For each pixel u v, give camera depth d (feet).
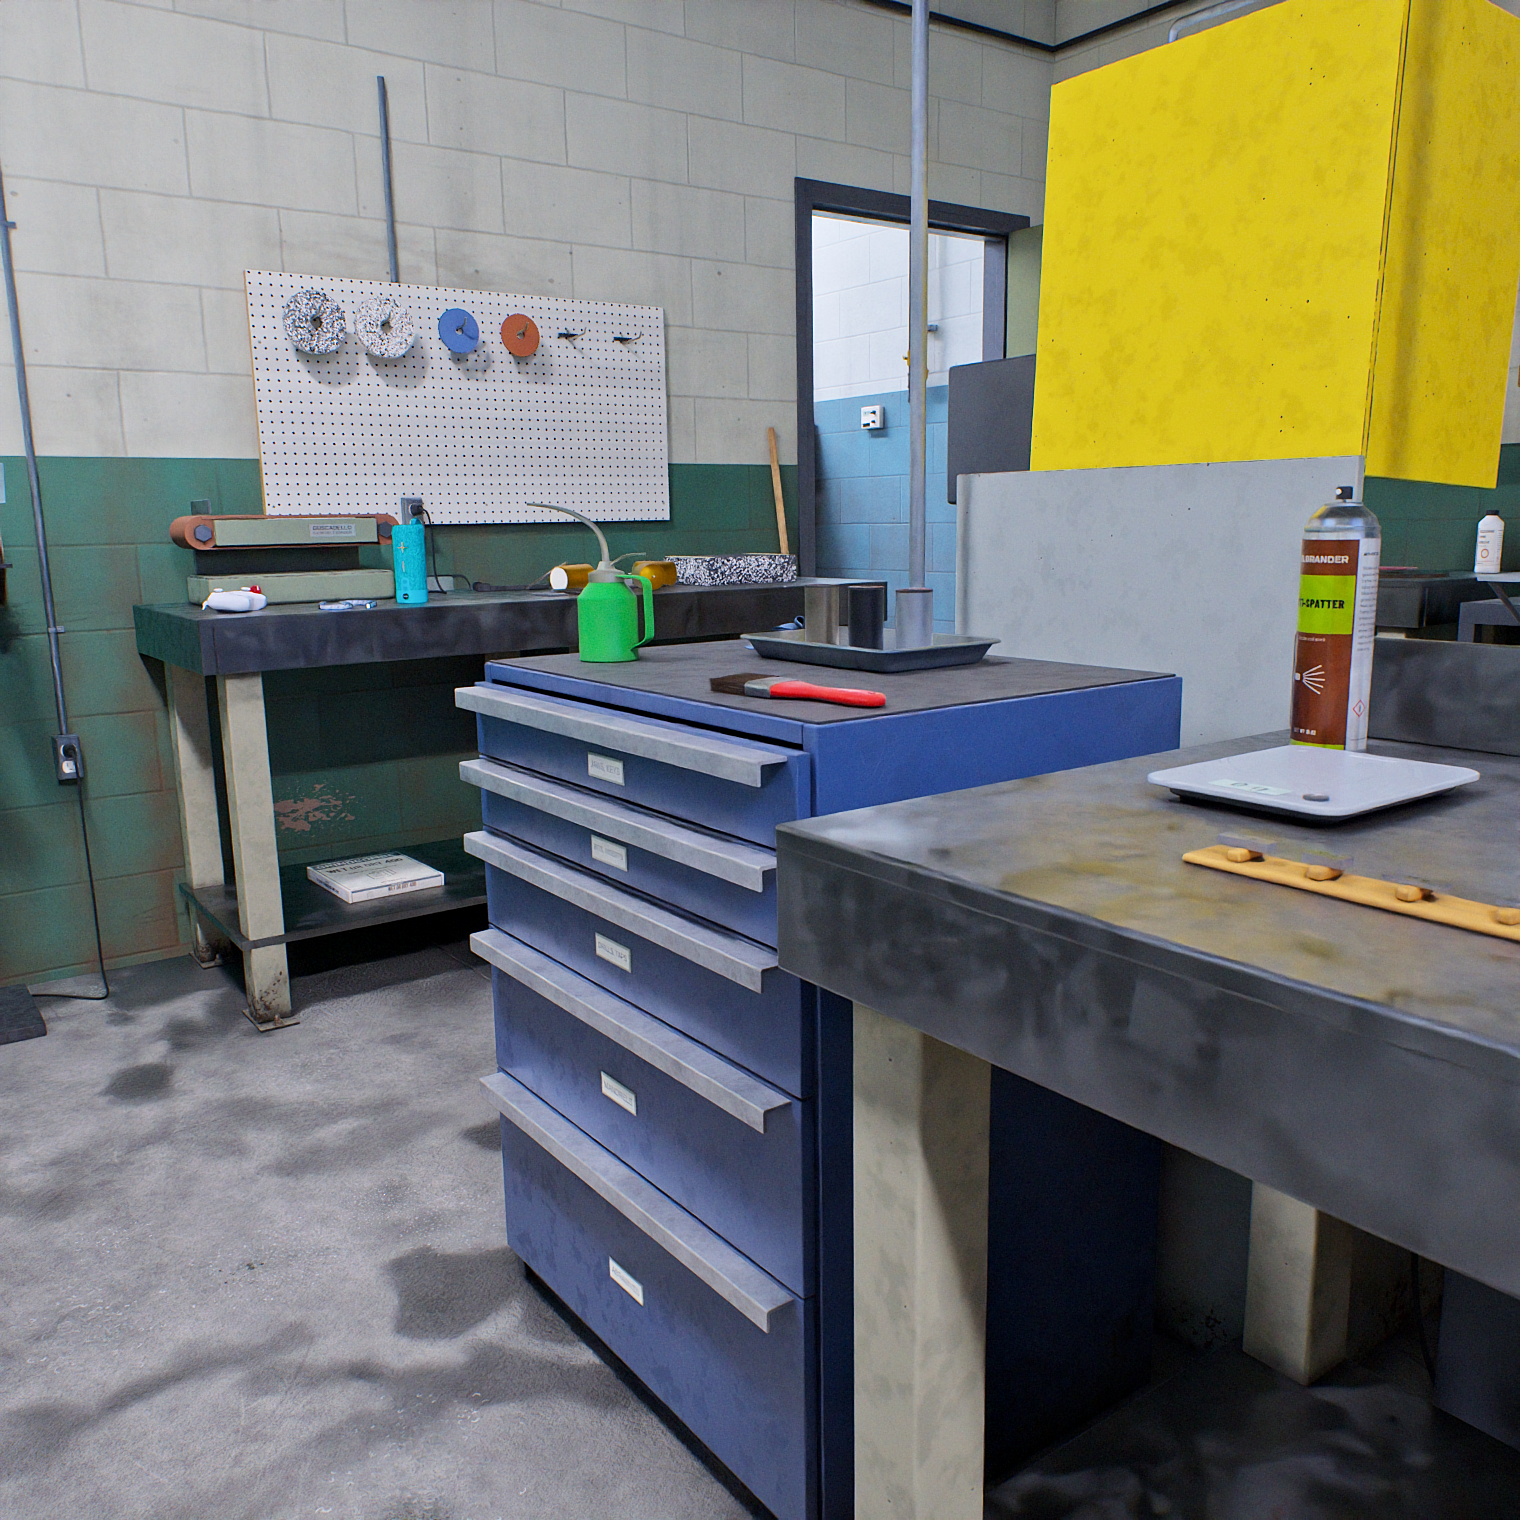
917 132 5.612
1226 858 2.737
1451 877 2.639
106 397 10.032
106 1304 6.062
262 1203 6.940
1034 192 15.446
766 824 4.005
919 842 2.992
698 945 4.207
